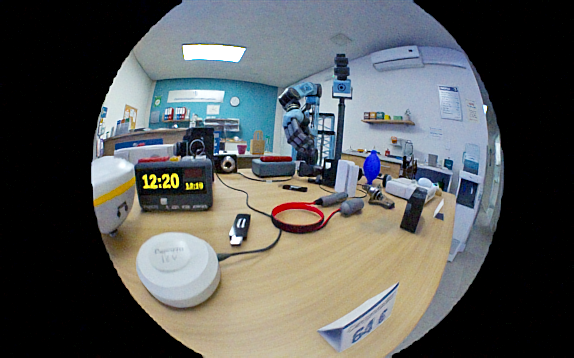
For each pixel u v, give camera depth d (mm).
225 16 1042
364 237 191
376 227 217
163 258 77
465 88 726
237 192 331
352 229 213
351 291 103
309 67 2844
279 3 950
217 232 175
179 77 2660
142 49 701
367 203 322
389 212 273
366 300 89
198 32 1211
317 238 189
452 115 1047
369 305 63
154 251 78
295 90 684
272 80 3737
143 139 1170
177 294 55
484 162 685
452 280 543
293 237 188
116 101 797
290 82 3858
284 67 2914
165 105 2701
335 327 51
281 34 1674
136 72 1144
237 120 3759
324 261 145
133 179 110
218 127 3660
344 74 929
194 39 1359
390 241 176
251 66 2819
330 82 2778
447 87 994
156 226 144
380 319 60
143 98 2014
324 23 1334
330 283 114
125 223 110
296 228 195
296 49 2132
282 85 4133
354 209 255
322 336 59
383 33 1217
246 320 68
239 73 3157
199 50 1717
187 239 114
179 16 580
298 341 55
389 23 947
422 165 1142
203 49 1726
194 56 1870
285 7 1036
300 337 59
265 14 1161
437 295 501
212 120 3529
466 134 912
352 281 115
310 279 120
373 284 107
